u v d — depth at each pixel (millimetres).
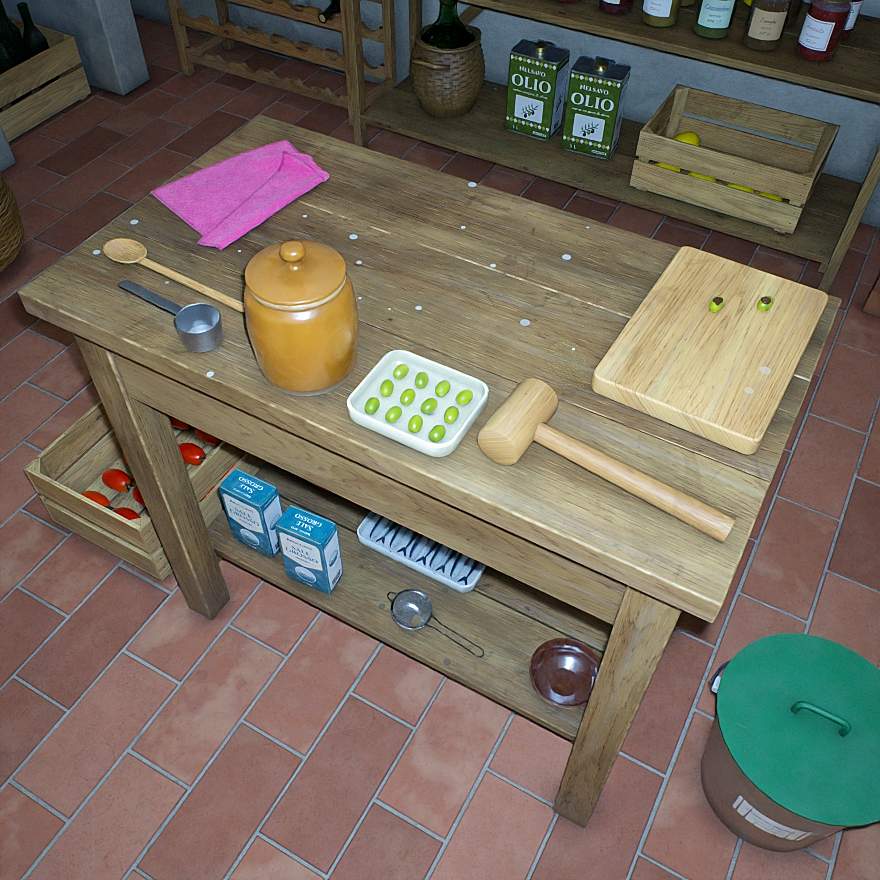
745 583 1730
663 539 835
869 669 1327
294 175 1231
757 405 917
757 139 2456
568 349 1008
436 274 1096
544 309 1054
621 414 941
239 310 1040
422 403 930
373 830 1420
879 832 1424
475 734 1527
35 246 2432
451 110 2649
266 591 1712
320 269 880
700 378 943
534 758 1499
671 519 850
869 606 1699
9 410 2025
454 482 879
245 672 1600
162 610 1684
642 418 938
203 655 1625
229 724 1536
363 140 2754
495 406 948
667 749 1511
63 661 1612
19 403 2040
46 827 1421
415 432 912
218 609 1672
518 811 1442
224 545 1579
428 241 1141
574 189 2632
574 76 2384
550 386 968
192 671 1603
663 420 933
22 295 1069
